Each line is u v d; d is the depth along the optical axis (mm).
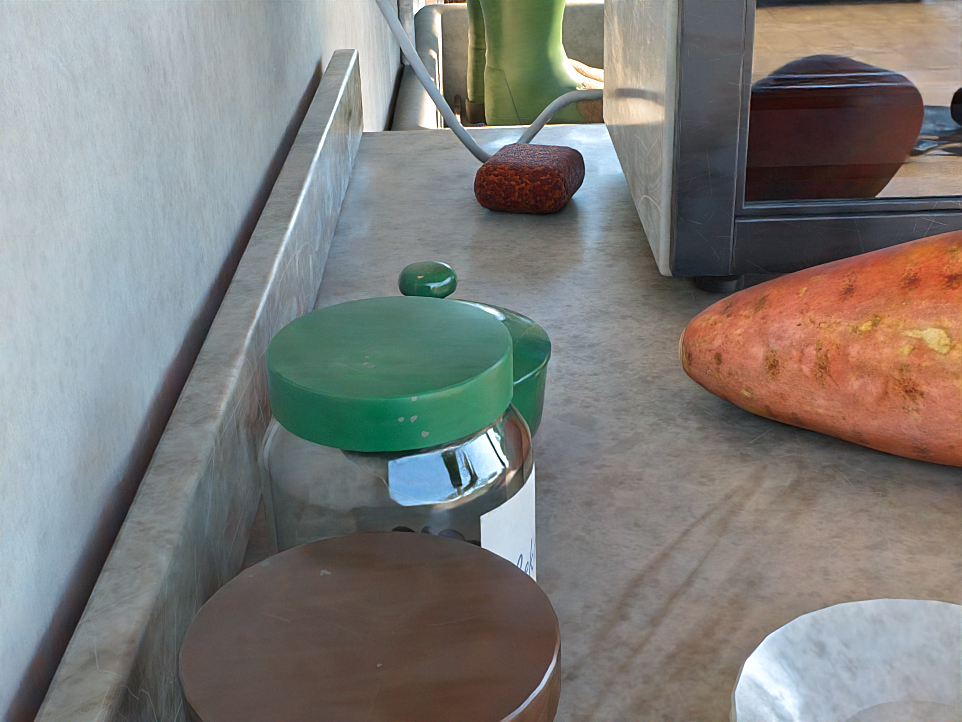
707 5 555
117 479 389
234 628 287
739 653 392
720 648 394
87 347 364
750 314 499
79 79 366
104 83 390
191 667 275
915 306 453
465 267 692
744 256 605
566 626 407
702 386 527
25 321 317
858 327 465
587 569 435
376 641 281
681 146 582
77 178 361
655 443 512
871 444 484
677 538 450
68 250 351
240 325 479
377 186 827
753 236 601
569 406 543
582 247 715
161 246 451
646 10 642
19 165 316
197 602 371
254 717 260
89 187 372
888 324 457
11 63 314
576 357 586
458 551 312
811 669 347
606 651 395
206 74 535
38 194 329
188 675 272
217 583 399
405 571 305
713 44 562
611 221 752
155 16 454
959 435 452
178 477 379
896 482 479
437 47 1970
